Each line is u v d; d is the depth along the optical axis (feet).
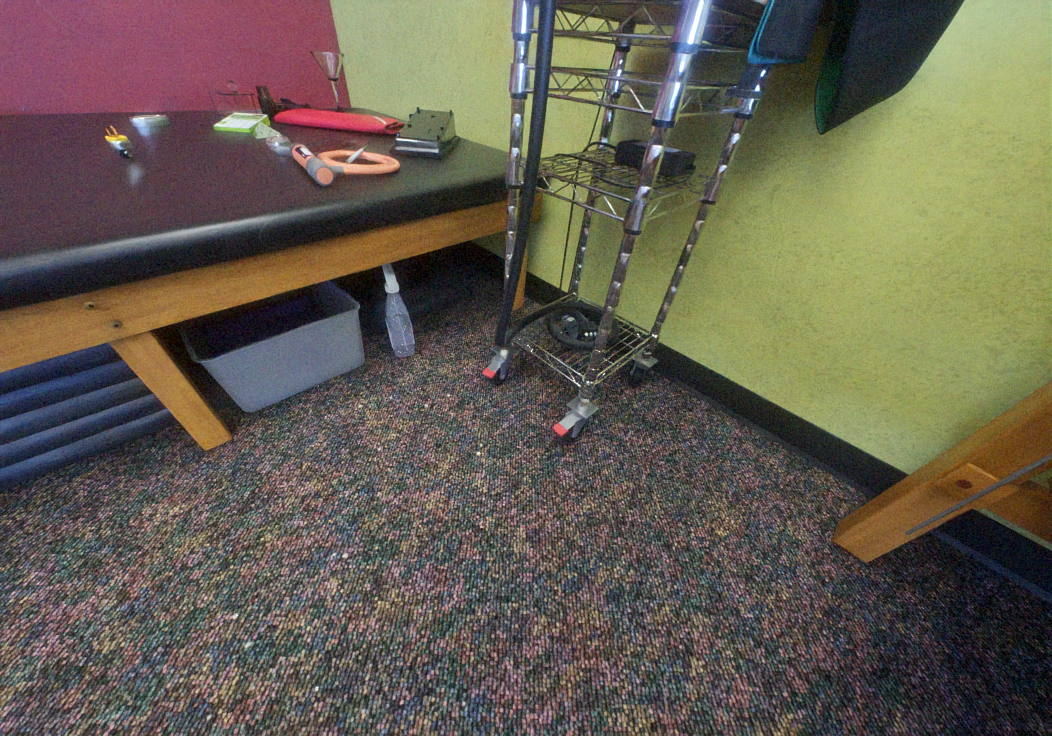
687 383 3.571
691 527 2.527
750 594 2.231
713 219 2.781
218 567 2.137
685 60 1.391
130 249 1.739
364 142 3.572
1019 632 2.178
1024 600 2.318
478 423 3.089
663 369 3.703
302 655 1.864
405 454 2.808
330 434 2.898
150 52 4.233
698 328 3.254
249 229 2.020
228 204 2.110
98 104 4.174
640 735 1.731
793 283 2.591
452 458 2.810
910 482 2.109
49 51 3.790
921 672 1.995
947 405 2.286
